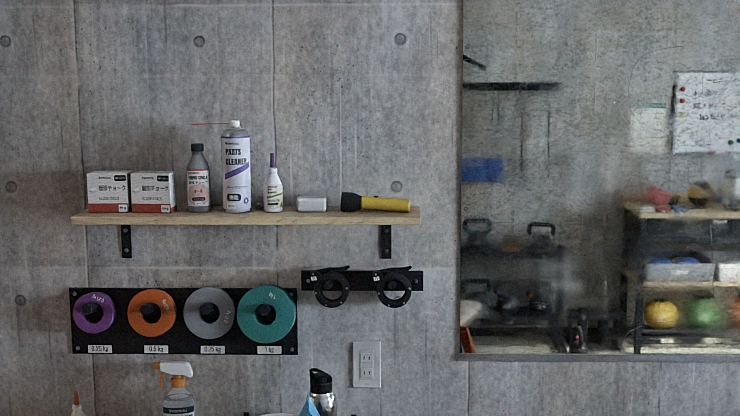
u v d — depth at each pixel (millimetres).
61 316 2388
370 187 2309
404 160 2296
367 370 2374
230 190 2209
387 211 2235
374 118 2282
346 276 2339
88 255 2360
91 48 2278
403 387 2387
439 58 2254
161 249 2351
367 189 2310
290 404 2404
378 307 2356
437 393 2387
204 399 2410
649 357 2343
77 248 2358
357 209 2227
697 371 2355
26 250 2363
